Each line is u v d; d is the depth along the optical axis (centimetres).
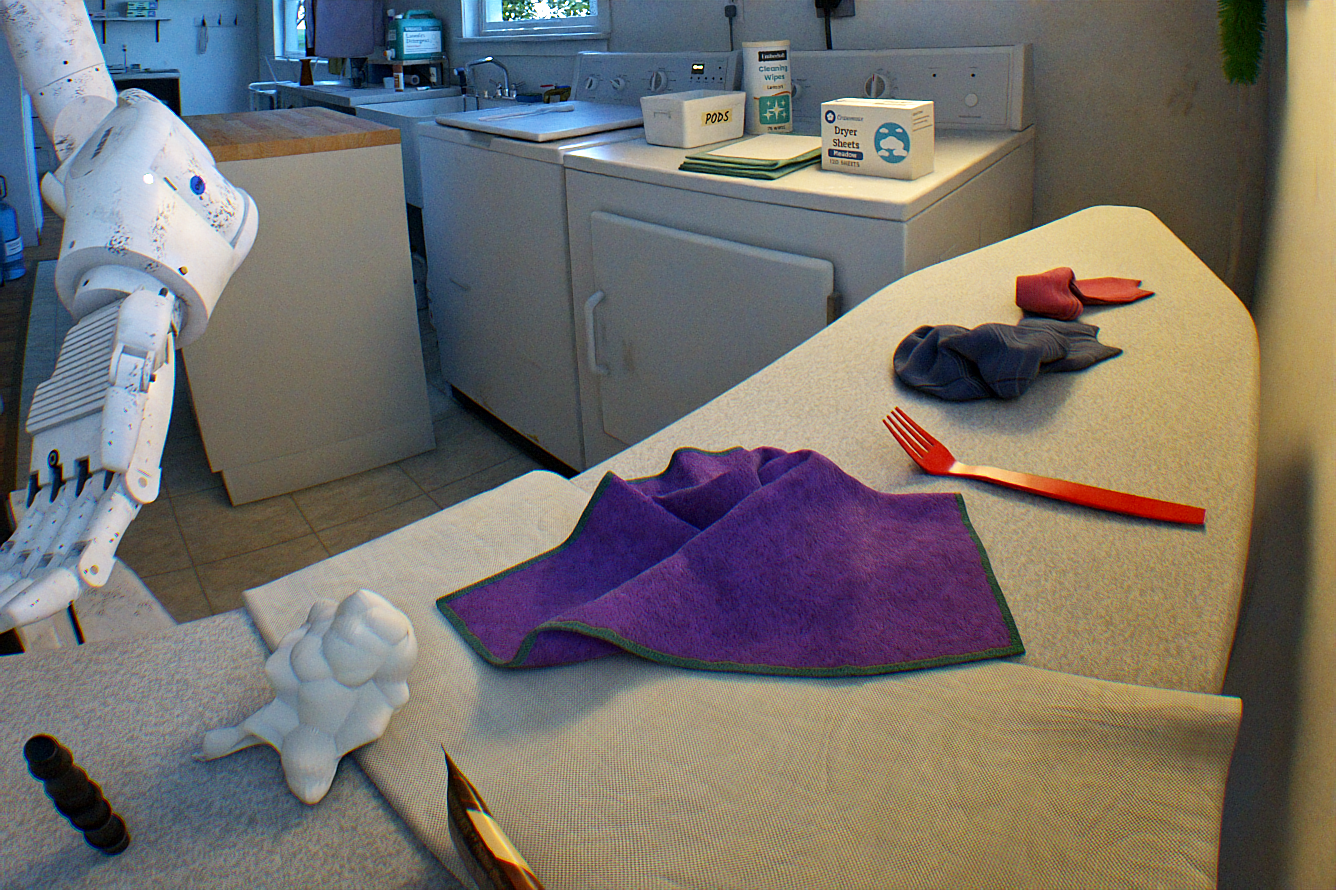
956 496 29.2
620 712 18.1
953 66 139.9
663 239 114.0
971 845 9.1
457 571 26.8
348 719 14.9
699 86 192.5
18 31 51.7
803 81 167.2
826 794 12.9
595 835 11.8
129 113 31.6
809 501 28.0
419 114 295.1
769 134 134.6
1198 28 116.7
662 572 24.4
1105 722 12.2
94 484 16.8
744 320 101.2
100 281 24.2
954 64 139.8
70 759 7.7
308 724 14.4
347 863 9.4
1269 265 81.8
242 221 34.2
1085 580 20.9
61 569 12.1
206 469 138.7
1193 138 116.7
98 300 24.1
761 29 202.1
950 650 19.0
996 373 39.0
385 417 155.8
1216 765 8.1
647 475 36.0
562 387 144.1
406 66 370.0
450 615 23.4
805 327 93.0
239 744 13.0
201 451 146.6
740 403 44.1
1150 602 17.8
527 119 175.9
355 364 152.7
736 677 19.7
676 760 15.4
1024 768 11.7
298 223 148.0
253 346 136.7
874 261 88.6
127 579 60.4
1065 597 20.2
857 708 17.0
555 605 24.5
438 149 182.6
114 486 16.6
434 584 25.7
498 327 163.1
